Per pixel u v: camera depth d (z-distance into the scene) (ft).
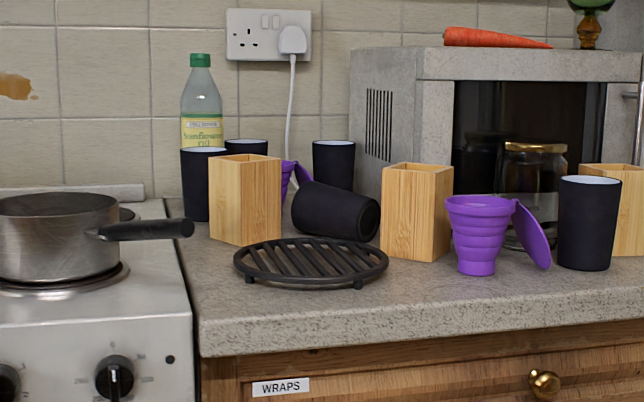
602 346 2.844
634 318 2.675
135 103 4.072
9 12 3.816
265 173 3.163
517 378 2.751
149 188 4.184
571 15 4.637
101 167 4.093
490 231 2.675
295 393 2.539
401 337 2.439
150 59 4.046
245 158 3.339
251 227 3.155
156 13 4.006
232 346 2.295
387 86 3.565
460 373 2.696
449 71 3.149
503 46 3.670
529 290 2.588
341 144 4.091
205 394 2.443
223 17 4.100
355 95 4.069
